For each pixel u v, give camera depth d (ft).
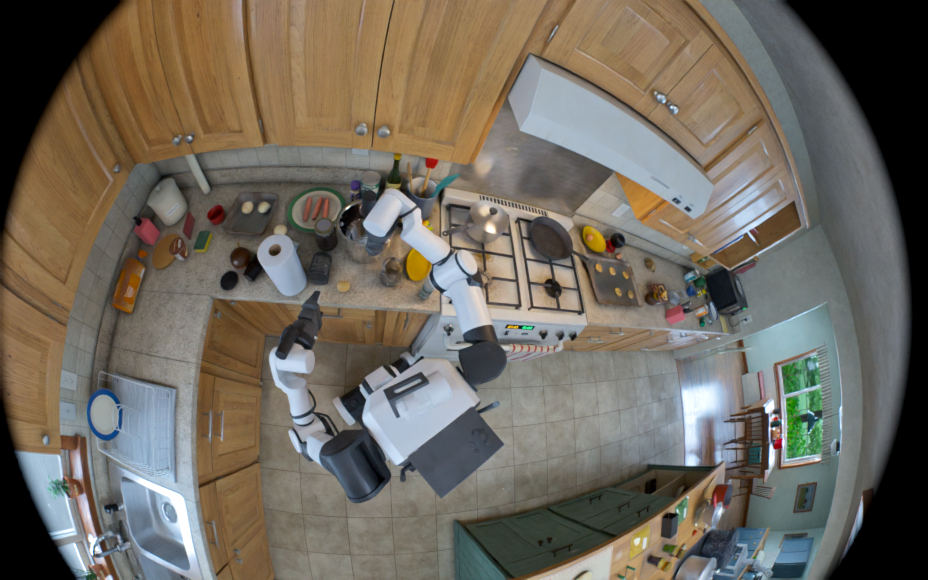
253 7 0.664
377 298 3.347
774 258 4.714
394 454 1.813
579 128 1.554
